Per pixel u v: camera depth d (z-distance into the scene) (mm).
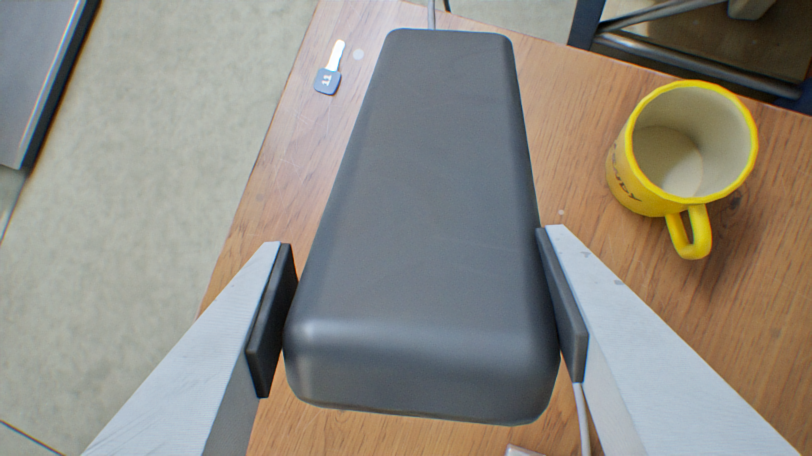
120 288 1355
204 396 79
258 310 98
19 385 1380
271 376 96
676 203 375
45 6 1389
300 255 513
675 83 376
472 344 92
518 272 104
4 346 1399
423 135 144
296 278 119
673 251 456
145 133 1385
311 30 534
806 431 425
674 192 454
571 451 455
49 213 1413
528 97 490
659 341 82
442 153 138
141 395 80
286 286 110
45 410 1360
